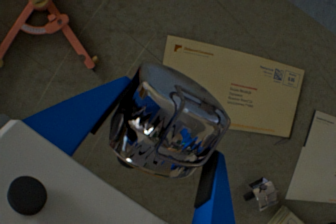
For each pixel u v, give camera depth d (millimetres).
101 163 375
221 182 125
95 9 300
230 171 458
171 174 123
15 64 286
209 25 360
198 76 381
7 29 266
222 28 368
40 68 300
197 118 109
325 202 573
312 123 485
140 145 112
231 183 467
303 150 498
